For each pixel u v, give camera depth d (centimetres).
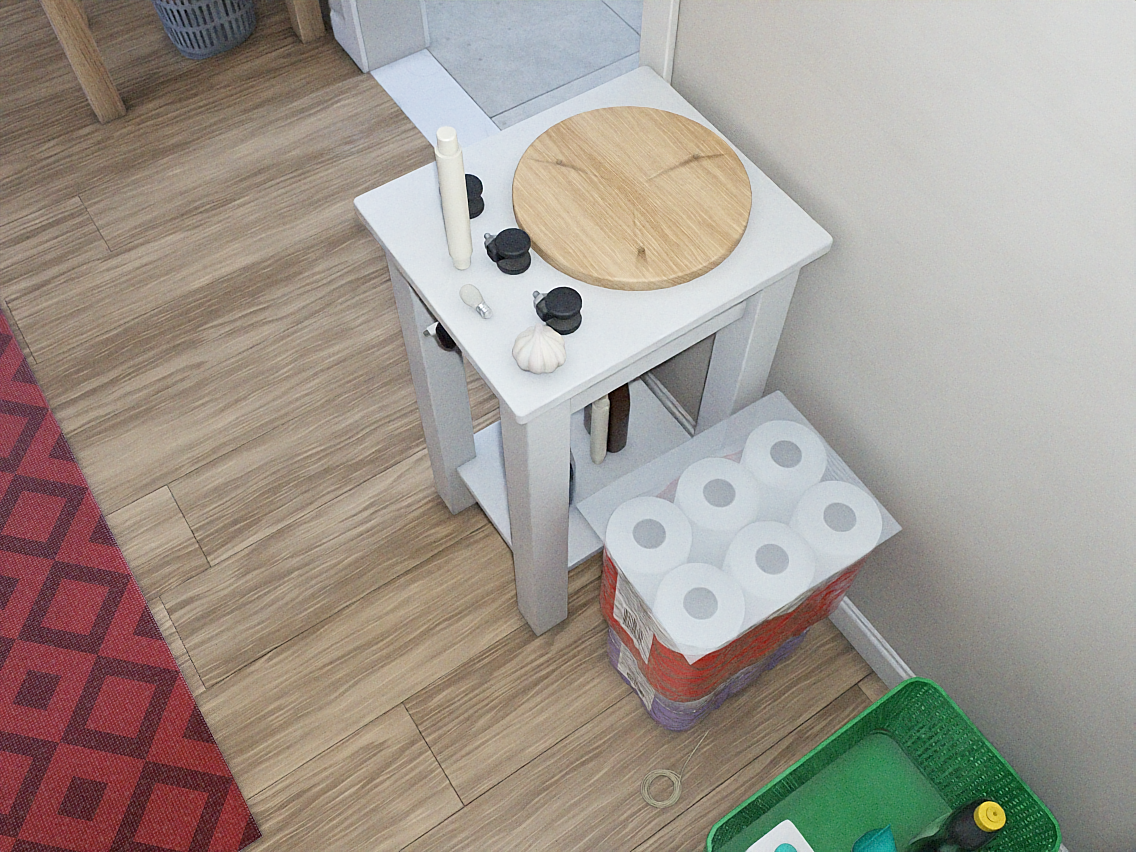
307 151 225.7
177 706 160.6
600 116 125.9
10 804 153.0
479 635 167.9
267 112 232.0
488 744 158.7
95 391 192.1
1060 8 81.8
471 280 114.5
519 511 134.6
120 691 161.8
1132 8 76.8
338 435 187.6
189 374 194.3
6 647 165.6
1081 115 85.0
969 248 103.2
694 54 126.9
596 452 163.6
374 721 160.4
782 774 135.4
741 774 156.7
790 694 163.3
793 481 135.3
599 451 163.3
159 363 195.6
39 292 204.3
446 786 155.4
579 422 171.9
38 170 221.8
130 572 172.3
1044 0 82.7
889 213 110.8
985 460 117.5
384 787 155.2
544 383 107.3
